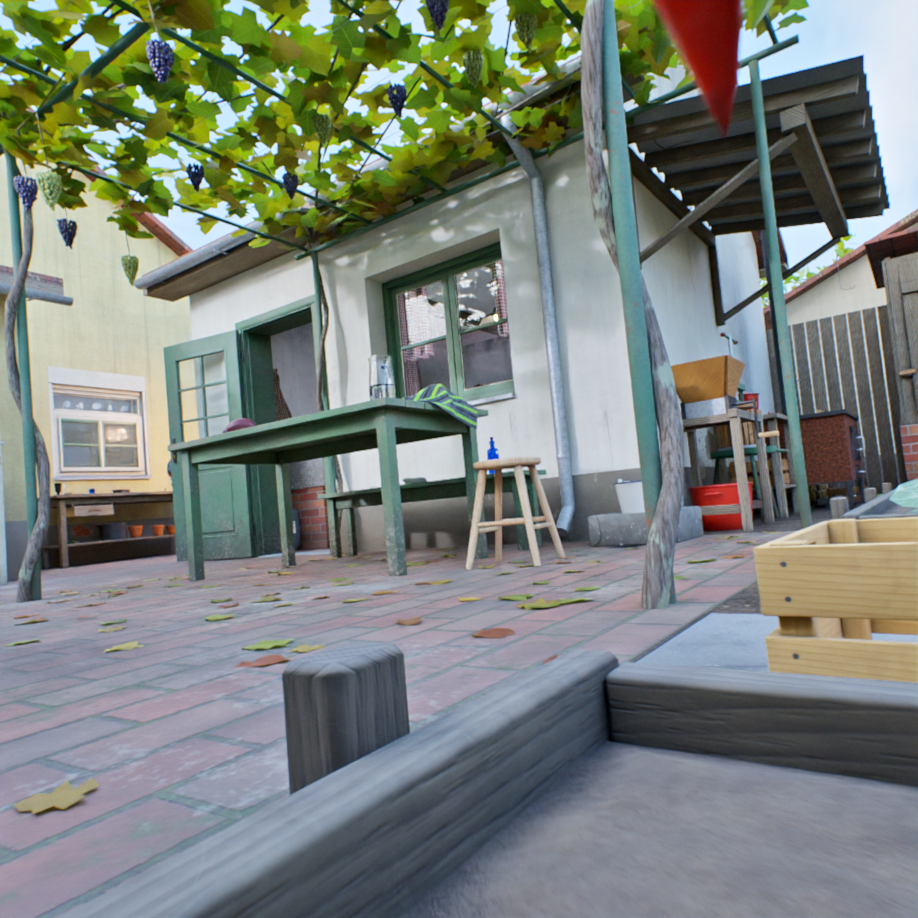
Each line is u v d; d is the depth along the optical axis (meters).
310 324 7.175
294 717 0.234
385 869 0.193
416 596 2.079
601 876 0.188
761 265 7.423
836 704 0.264
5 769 0.817
